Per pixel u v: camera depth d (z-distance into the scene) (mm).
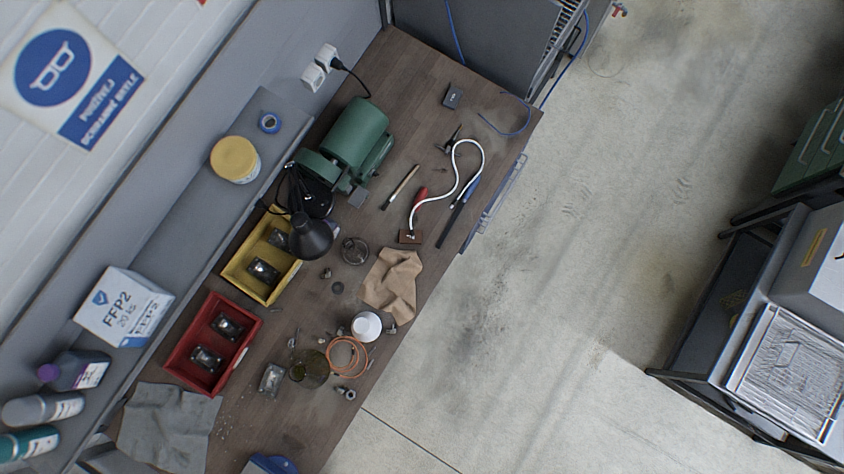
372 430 2691
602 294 2801
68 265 1220
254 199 1455
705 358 2541
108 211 1260
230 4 1291
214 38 1307
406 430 2689
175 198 1537
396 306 1871
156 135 1313
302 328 1895
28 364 1285
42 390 1378
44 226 1149
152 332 1399
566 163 2932
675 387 2713
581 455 2659
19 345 1238
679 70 3024
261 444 1826
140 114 1223
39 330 1253
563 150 2946
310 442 1825
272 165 1481
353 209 1971
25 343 1234
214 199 1465
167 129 1288
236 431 1834
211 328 1894
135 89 1165
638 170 2921
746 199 2885
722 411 2510
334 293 1916
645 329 2767
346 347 1881
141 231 1477
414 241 1926
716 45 3049
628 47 3053
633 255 2837
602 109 2986
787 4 3092
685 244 2844
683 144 2945
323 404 1847
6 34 853
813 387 2094
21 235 1106
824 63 3023
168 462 1816
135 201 1310
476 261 2840
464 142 2013
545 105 2994
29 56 906
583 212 2882
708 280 2644
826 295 1908
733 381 2101
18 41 876
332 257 1939
